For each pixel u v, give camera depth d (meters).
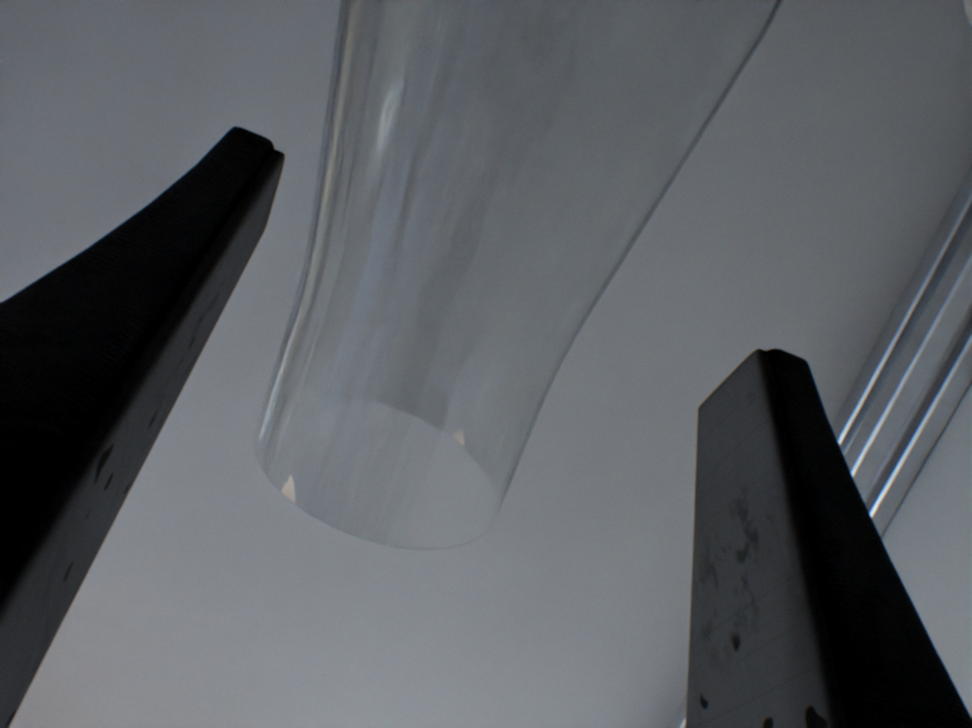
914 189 0.503
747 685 0.055
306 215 0.506
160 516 0.571
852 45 0.477
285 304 0.523
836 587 0.053
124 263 0.052
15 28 0.471
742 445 0.067
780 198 0.504
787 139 0.493
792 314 0.528
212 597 0.591
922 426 0.508
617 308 0.526
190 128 0.489
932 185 0.502
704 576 0.065
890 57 0.479
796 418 0.065
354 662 0.610
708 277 0.520
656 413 0.549
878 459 0.515
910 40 0.476
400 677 0.614
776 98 0.486
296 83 0.481
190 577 0.586
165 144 0.492
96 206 0.503
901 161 0.498
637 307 0.525
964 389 0.500
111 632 0.600
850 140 0.494
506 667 0.612
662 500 0.569
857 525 0.058
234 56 0.477
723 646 0.059
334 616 0.597
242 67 0.478
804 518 0.058
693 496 0.568
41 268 0.515
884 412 0.506
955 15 0.472
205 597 0.591
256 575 0.586
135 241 0.054
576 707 0.624
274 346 0.532
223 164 0.063
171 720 0.626
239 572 0.585
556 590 0.591
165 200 0.058
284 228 0.508
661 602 0.595
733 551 0.063
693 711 0.060
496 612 0.597
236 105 0.485
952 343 0.501
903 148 0.495
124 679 0.614
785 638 0.053
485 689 0.618
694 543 0.069
